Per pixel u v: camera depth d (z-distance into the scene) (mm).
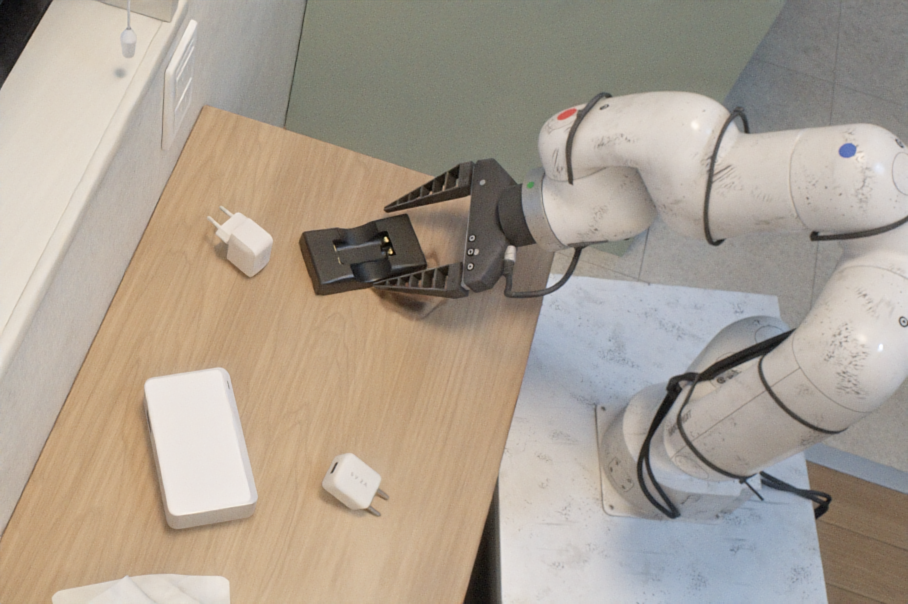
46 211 926
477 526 1092
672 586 1213
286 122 2159
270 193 1275
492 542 1273
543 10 1723
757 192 893
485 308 1205
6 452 1010
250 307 1207
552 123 1033
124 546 1085
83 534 1090
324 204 1268
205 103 1353
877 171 827
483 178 1151
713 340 1081
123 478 1117
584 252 2108
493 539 1270
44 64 998
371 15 1866
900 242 844
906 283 836
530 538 1241
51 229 918
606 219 1026
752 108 2273
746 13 1585
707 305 1379
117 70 995
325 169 1290
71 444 1134
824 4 2413
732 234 942
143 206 1214
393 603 1057
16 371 954
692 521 1243
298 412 1150
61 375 1113
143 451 1130
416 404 1153
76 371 1170
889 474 1891
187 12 1054
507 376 1168
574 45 1754
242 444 1094
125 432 1140
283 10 1695
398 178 1285
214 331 1193
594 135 980
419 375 1169
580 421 1307
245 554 1080
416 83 1950
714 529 1243
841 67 2327
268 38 1646
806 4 2412
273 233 1250
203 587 1062
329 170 1290
